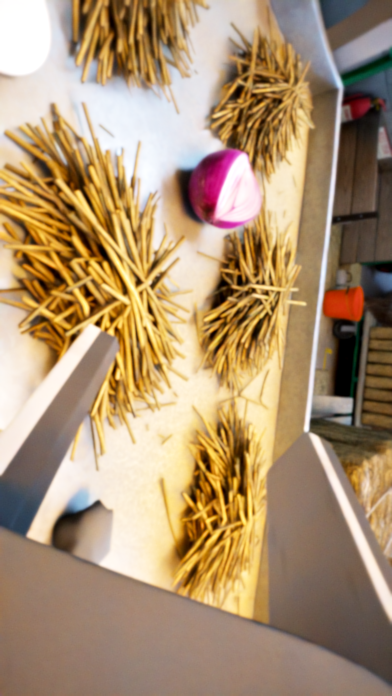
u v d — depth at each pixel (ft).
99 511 0.861
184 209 1.171
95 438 0.943
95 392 0.228
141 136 1.003
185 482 1.268
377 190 11.043
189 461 1.279
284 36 1.508
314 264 1.858
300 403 1.804
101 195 0.737
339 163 8.858
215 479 1.280
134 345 0.801
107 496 0.989
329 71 1.806
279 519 0.304
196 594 1.231
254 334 1.380
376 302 13.393
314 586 0.235
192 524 1.320
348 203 8.606
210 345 1.240
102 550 0.872
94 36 0.811
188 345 1.232
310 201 1.917
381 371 10.722
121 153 0.925
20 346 0.769
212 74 1.243
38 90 0.758
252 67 1.258
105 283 0.755
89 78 0.855
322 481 0.278
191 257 1.216
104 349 0.267
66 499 0.885
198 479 1.331
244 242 1.392
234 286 1.257
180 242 0.880
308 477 0.295
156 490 1.148
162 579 1.201
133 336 0.794
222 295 1.382
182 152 1.145
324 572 0.233
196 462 1.314
